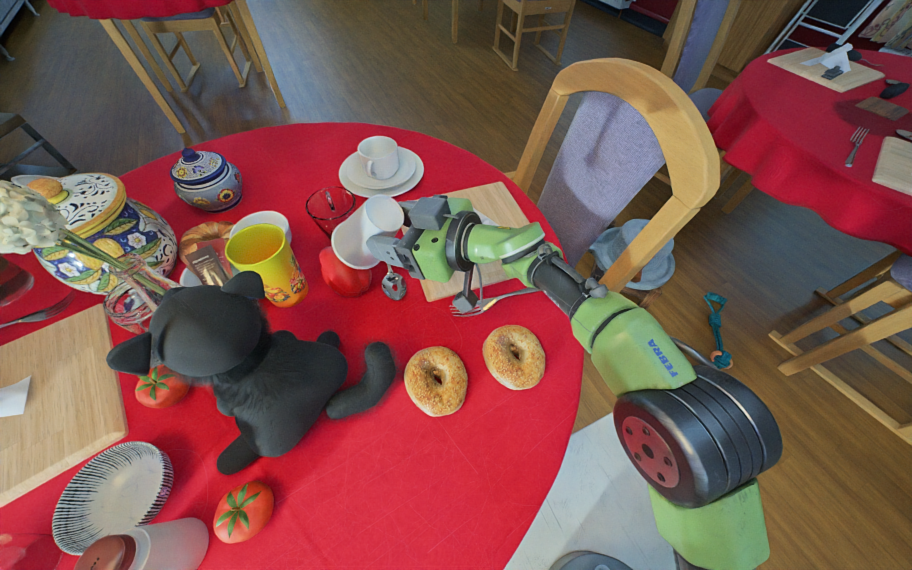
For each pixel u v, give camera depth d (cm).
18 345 49.8
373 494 40.7
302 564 36.8
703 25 137.0
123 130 218.0
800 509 103.6
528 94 255.6
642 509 55.6
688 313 144.2
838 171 80.5
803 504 104.4
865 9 216.1
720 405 18.4
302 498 40.3
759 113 95.7
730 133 105.4
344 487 41.0
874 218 78.1
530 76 273.4
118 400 45.9
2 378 46.9
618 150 64.2
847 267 160.8
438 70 277.0
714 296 146.0
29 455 41.4
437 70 276.9
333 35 316.4
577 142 72.9
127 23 213.8
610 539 53.3
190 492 40.5
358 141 84.2
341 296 57.2
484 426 45.4
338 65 279.2
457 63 285.4
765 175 93.1
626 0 346.3
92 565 28.2
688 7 127.0
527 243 32.1
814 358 117.3
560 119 235.2
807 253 165.6
